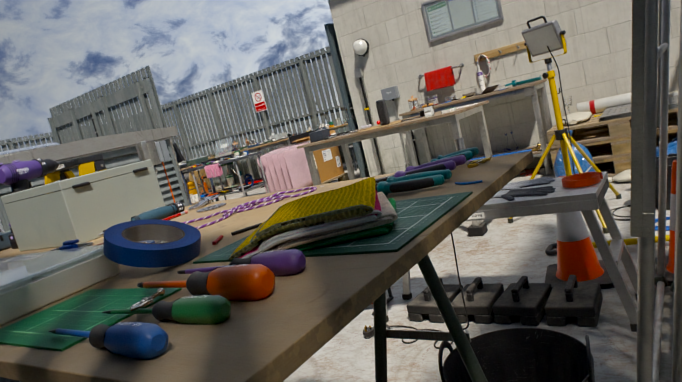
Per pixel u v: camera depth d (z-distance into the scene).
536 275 2.411
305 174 6.676
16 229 1.305
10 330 0.544
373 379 1.847
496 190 0.712
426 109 3.283
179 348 0.380
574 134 4.284
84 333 0.436
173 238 0.736
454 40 5.131
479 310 2.049
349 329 2.328
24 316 0.603
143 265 0.644
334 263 0.502
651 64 0.797
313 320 0.370
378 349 1.110
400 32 5.414
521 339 1.443
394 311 2.404
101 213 1.207
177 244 0.669
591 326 1.830
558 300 1.926
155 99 7.466
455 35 5.113
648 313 0.891
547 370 1.412
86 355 0.415
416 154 5.636
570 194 1.724
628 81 4.421
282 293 0.449
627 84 4.431
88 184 1.183
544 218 3.280
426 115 3.283
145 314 0.489
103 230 1.125
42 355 0.443
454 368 1.398
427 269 0.995
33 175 1.468
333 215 0.555
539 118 4.454
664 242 1.922
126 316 0.492
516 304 1.979
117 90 7.942
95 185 1.203
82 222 1.168
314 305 0.400
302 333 0.352
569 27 4.558
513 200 1.836
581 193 1.702
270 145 7.457
